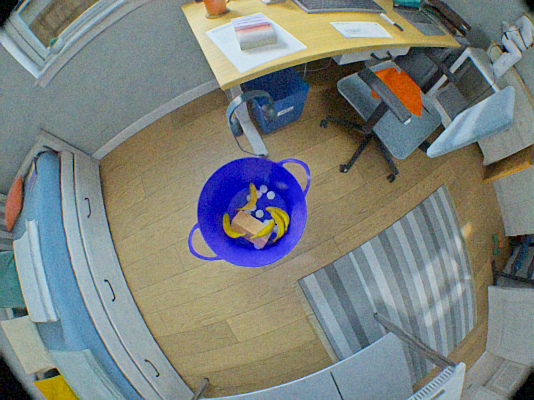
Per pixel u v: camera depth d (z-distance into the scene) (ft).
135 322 2.846
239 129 1.997
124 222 3.662
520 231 2.558
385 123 2.352
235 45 1.572
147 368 2.242
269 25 1.524
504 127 0.753
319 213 3.667
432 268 3.337
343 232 3.587
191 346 3.120
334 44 1.575
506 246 3.253
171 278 3.434
